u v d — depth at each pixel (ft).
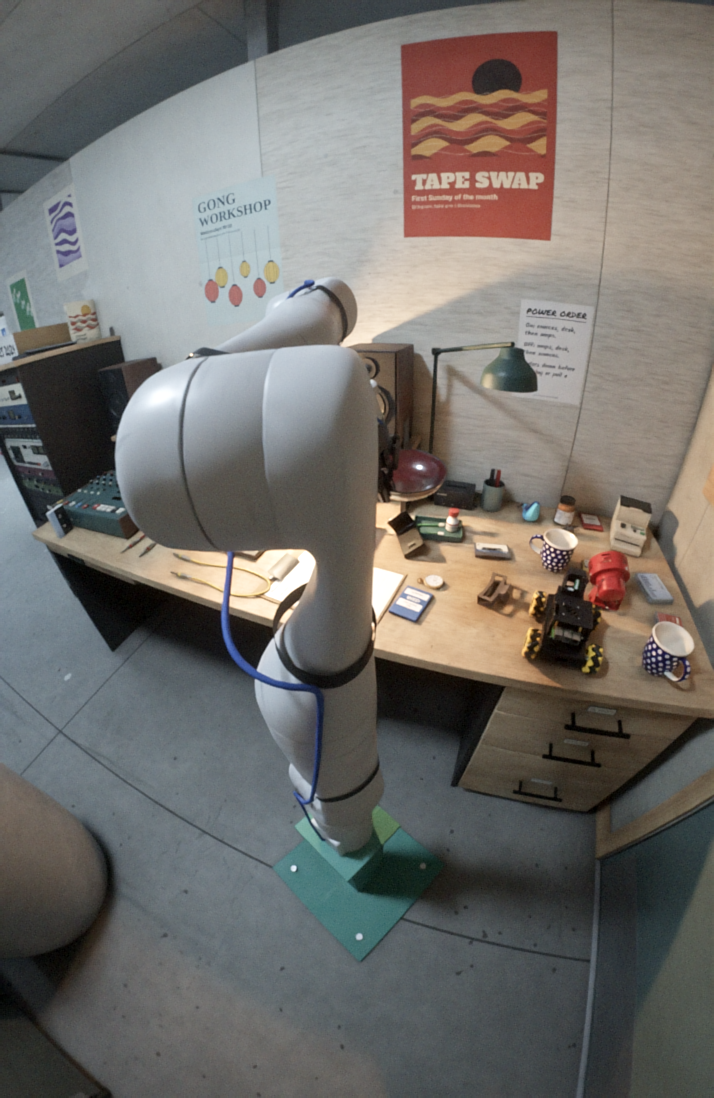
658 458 3.256
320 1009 1.886
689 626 2.364
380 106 2.388
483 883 2.753
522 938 2.260
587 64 1.662
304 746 0.791
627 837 2.401
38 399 3.896
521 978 1.968
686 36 1.226
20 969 1.741
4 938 1.414
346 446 0.421
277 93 2.509
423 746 4.142
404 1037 1.676
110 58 2.378
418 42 1.944
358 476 0.448
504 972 2.037
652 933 1.563
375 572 3.174
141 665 5.221
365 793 1.104
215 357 0.465
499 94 2.047
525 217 2.599
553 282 2.829
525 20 1.592
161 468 0.412
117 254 4.079
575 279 2.739
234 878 2.864
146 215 3.651
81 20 1.706
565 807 3.106
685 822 1.829
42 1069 0.967
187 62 2.800
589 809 2.999
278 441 0.402
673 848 1.823
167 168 3.236
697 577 2.633
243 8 2.085
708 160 1.728
